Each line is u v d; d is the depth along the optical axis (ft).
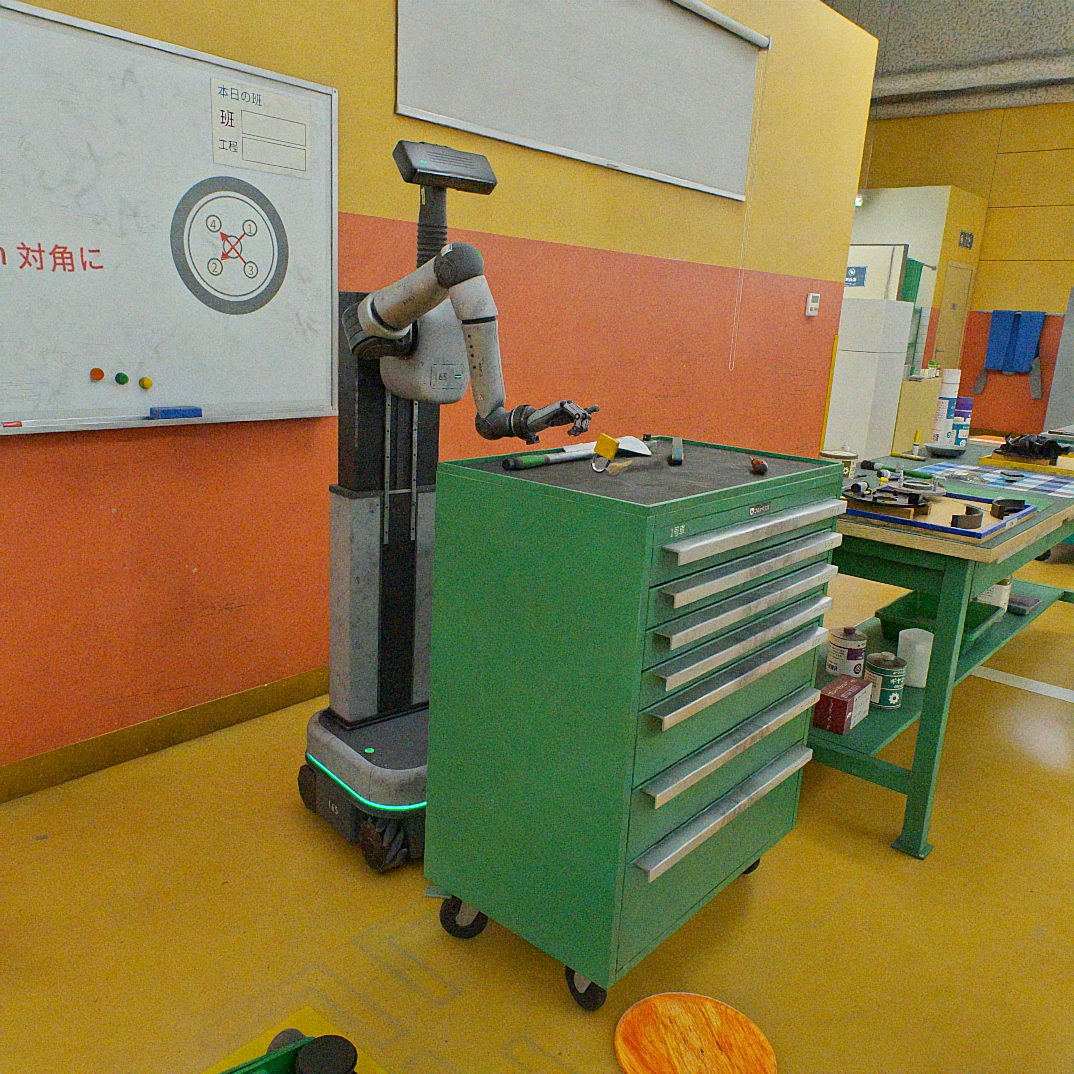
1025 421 36.921
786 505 5.780
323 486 9.362
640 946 5.440
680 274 13.522
